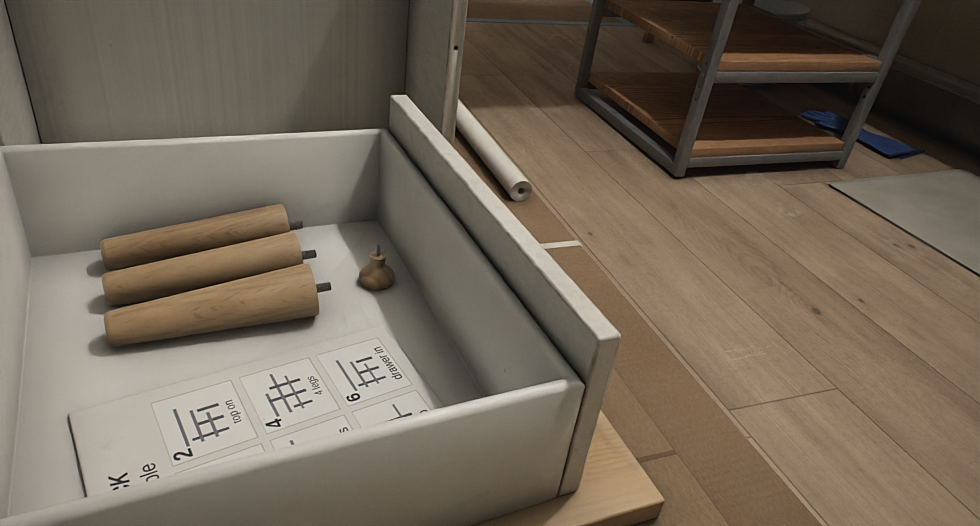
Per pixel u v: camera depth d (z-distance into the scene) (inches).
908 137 78.23
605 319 15.99
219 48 29.62
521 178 32.81
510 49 86.86
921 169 70.72
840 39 95.04
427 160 23.22
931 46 84.78
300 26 30.28
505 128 65.88
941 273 53.46
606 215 54.16
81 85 28.60
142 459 17.16
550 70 82.11
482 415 15.02
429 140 22.90
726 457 21.36
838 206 61.04
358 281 24.37
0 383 16.71
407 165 24.05
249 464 13.03
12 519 11.65
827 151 66.50
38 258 23.20
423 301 23.91
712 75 56.50
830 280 50.45
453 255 21.21
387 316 22.98
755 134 65.37
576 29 98.81
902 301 49.38
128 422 18.01
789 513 19.96
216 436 17.97
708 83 56.79
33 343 20.06
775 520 19.69
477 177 21.10
